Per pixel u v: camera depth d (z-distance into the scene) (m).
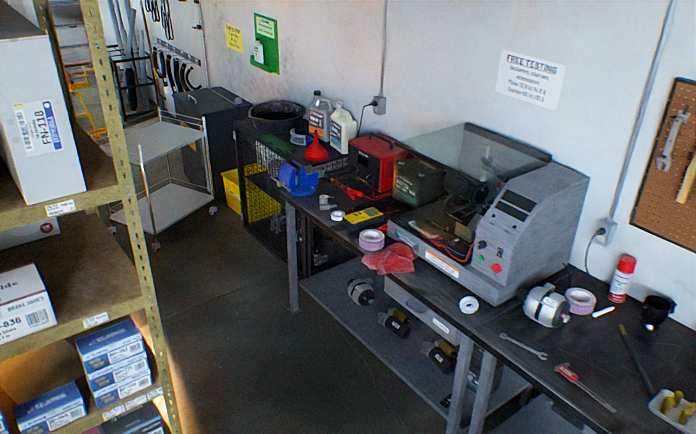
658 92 2.032
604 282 2.438
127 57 6.220
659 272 2.230
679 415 1.808
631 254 2.305
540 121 2.472
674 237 2.115
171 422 1.976
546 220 2.212
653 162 2.096
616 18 2.076
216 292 3.758
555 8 2.259
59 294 1.688
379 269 2.526
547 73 2.371
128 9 6.434
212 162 4.629
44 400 1.715
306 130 3.875
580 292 2.303
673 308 2.167
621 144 2.202
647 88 2.031
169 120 6.545
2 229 1.367
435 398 2.748
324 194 3.098
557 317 2.099
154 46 5.796
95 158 1.641
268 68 4.147
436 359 2.896
